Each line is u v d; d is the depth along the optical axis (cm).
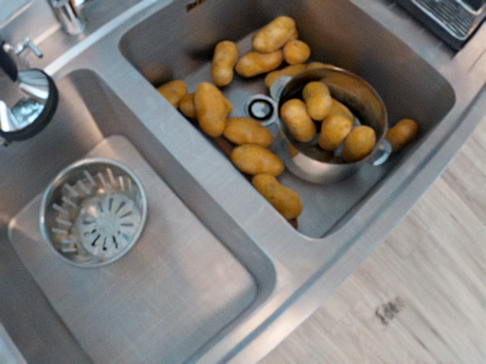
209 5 78.5
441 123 61.7
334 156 85.9
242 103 90.7
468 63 66.6
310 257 54.4
